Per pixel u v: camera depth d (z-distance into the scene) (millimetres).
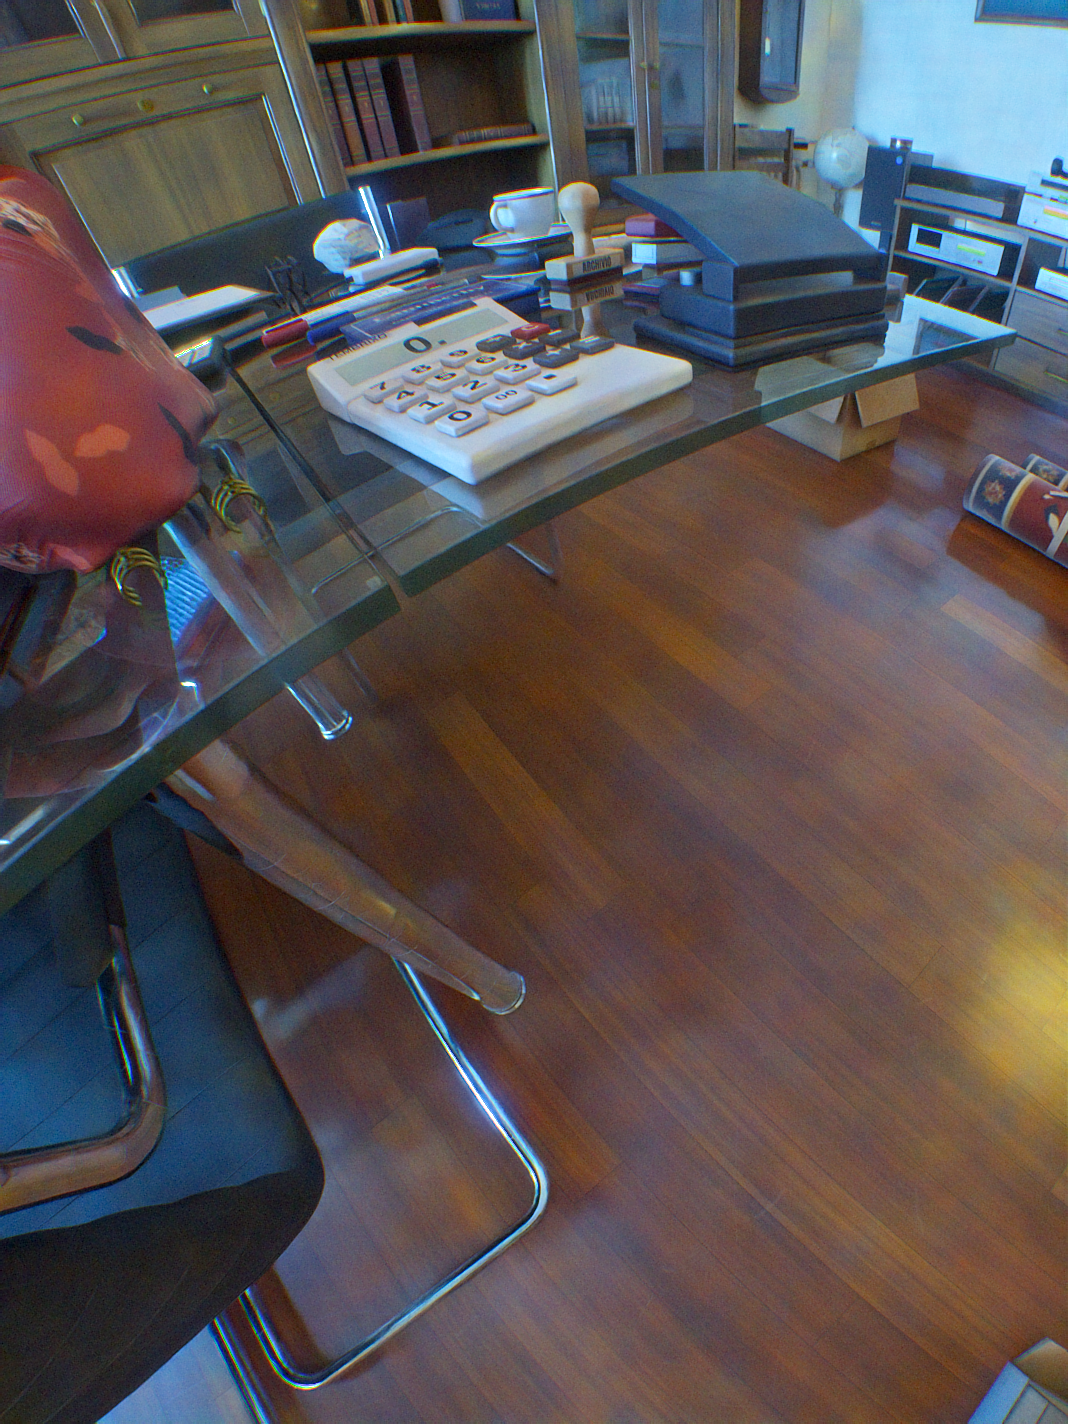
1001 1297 547
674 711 1058
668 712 1056
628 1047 738
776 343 221
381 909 436
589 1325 531
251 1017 350
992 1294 550
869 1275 574
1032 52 1401
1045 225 1490
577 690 1082
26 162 555
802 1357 516
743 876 885
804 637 1171
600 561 1303
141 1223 153
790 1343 526
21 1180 105
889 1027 759
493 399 171
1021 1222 601
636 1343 522
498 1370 487
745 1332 534
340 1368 444
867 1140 673
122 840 377
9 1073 268
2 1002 291
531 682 1092
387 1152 629
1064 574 1345
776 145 1900
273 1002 726
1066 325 1691
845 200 2428
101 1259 126
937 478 1577
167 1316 160
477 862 882
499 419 170
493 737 1018
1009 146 1744
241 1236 204
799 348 230
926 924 844
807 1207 625
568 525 1389
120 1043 195
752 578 1272
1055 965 803
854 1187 639
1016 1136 667
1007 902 863
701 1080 717
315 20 842
